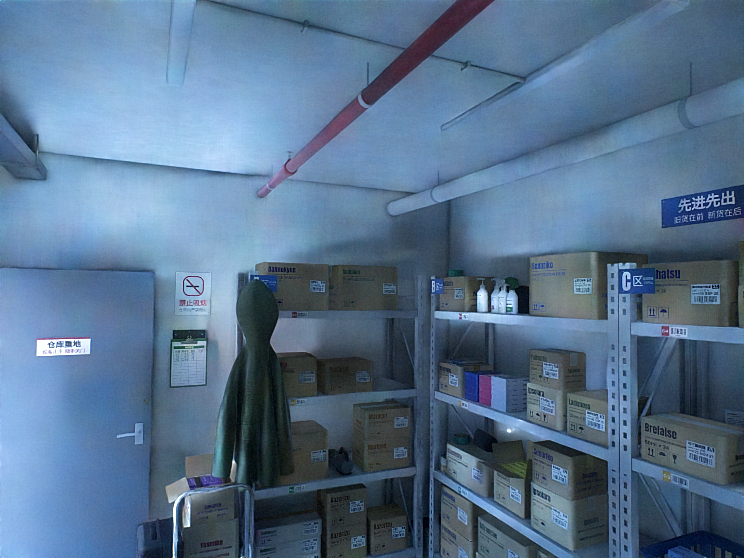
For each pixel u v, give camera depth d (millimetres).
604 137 2028
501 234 3517
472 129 2488
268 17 1479
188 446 3251
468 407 2984
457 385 3142
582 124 2400
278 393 2837
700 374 2216
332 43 1655
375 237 3853
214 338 3336
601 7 1435
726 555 2108
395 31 1576
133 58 1775
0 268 2700
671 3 1364
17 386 2722
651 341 2446
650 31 1561
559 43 1640
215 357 3336
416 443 3392
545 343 3101
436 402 3348
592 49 1617
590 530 2320
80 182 3035
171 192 3249
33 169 2704
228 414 2732
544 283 2467
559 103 2145
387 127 2471
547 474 2422
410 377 3948
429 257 4050
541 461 2461
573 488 2296
